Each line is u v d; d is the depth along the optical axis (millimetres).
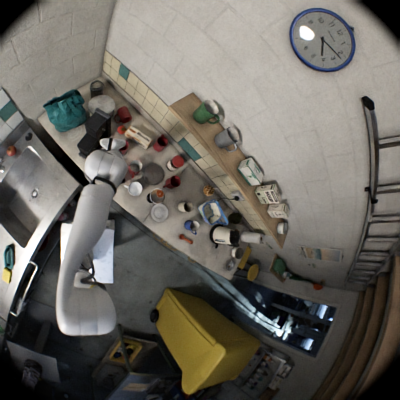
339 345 740
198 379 596
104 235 725
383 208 365
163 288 1785
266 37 252
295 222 972
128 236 1606
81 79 570
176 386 1389
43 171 674
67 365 614
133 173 799
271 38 247
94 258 671
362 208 480
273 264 1627
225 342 862
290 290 2126
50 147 800
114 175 270
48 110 392
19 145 407
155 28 343
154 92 704
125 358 796
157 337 1592
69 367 615
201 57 426
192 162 1094
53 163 570
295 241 1180
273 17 176
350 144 353
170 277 1866
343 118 309
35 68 213
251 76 410
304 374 730
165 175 1005
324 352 829
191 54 428
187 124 569
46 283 905
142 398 524
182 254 2010
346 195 519
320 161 512
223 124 686
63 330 96
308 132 456
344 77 202
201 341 920
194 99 602
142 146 902
